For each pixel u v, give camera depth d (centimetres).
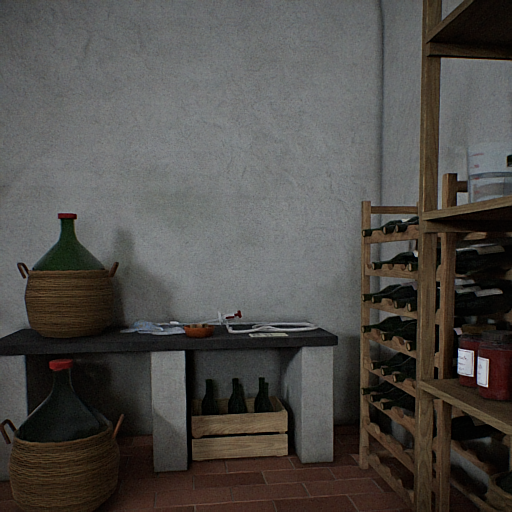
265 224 280.9
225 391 286.2
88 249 270.2
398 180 262.8
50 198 265.6
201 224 276.5
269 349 287.4
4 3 255.0
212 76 270.5
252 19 270.7
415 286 208.3
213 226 277.4
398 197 263.4
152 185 271.5
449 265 154.8
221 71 270.8
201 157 273.4
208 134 272.8
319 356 236.1
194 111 270.9
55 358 271.1
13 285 267.0
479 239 184.3
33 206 265.0
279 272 284.3
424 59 140.4
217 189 276.0
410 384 181.7
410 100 247.2
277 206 280.9
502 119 176.9
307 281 286.7
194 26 267.2
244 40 271.1
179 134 271.0
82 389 276.1
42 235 266.7
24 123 261.0
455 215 126.7
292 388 256.6
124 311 275.2
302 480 221.9
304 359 235.3
